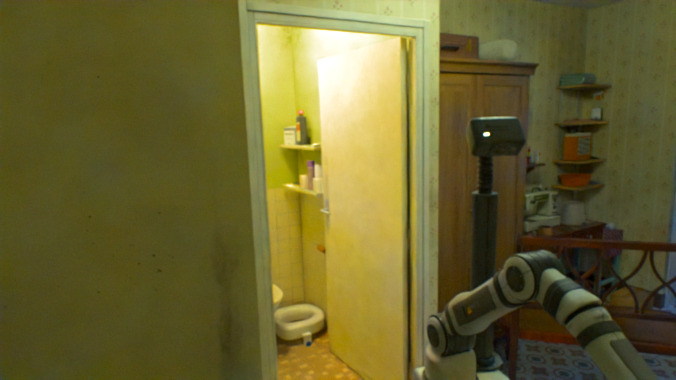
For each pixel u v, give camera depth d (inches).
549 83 144.22
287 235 140.93
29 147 24.65
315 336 128.45
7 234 24.91
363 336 103.34
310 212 135.02
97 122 25.59
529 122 141.82
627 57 139.85
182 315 28.85
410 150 84.25
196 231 28.36
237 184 28.79
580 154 144.04
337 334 114.10
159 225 27.56
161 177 27.18
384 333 95.81
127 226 26.95
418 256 85.61
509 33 132.13
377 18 73.74
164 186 27.32
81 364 27.23
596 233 133.78
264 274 69.90
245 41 63.36
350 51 94.51
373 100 89.59
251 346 30.76
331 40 111.46
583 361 110.83
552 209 132.61
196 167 27.79
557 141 150.21
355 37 101.14
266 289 70.41
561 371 106.79
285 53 132.72
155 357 28.67
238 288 29.84
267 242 69.49
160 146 26.90
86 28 24.72
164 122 26.78
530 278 24.03
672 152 131.54
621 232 144.31
